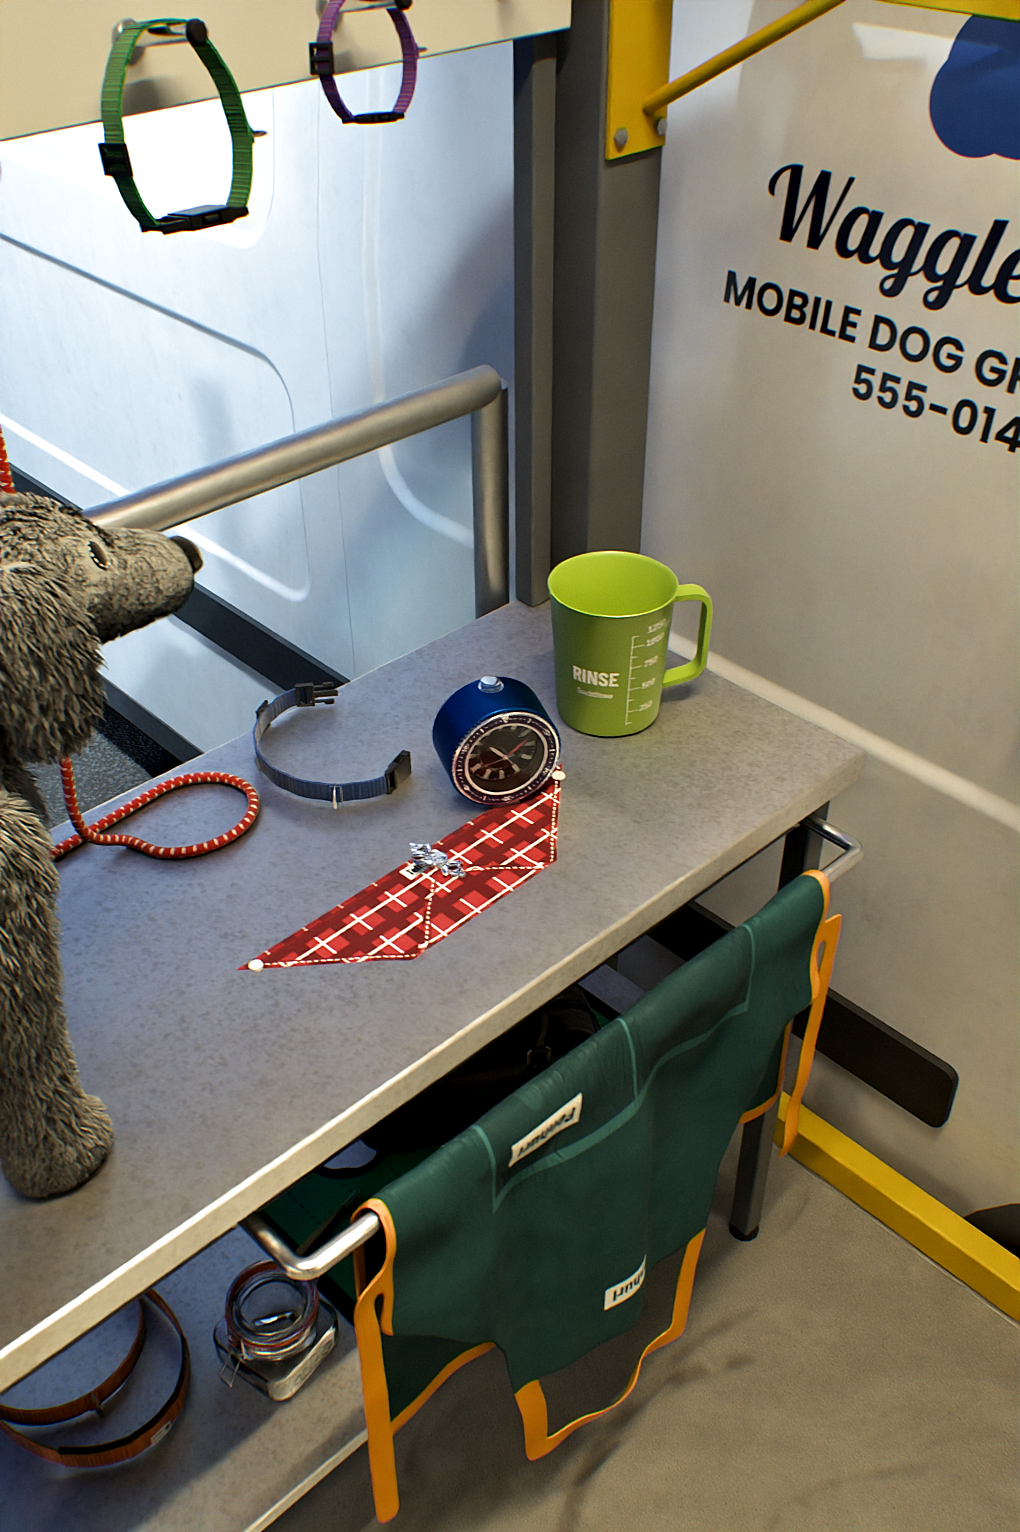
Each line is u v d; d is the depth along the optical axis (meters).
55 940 0.912
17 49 0.968
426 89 1.831
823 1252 1.894
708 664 1.851
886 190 1.422
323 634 2.546
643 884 1.276
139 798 1.362
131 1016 1.154
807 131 1.464
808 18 1.190
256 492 1.364
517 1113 1.134
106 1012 1.157
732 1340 1.794
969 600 1.523
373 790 1.367
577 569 1.446
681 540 1.802
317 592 2.498
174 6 1.030
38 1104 0.952
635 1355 1.779
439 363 2.002
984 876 1.657
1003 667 1.528
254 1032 1.139
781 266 1.538
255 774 1.407
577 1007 1.636
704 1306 1.832
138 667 3.227
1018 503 1.430
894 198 1.419
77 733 0.863
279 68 1.109
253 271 2.219
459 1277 1.160
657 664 1.415
